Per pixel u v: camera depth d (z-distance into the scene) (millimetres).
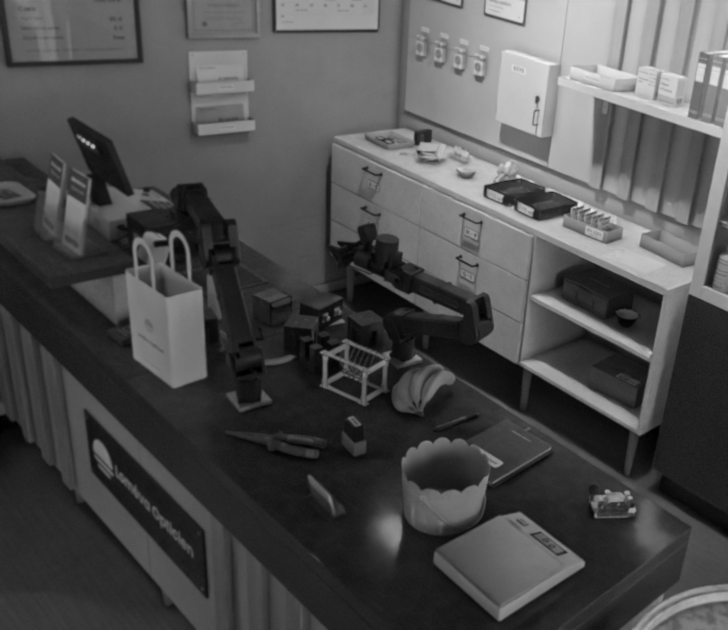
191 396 2151
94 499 2646
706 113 3144
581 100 3799
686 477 3400
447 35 4249
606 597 1758
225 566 2044
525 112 3926
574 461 2137
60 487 3093
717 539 3358
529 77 3859
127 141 3662
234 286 2144
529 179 4153
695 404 3282
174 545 2269
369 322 2471
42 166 3449
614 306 3591
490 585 1660
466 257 3857
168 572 2368
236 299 2138
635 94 3407
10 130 3316
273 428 2081
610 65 3621
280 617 1952
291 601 1845
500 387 4139
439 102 4406
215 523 2015
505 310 3773
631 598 1860
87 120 3511
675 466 3424
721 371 3165
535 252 3605
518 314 3724
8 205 2562
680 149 3524
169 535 2275
